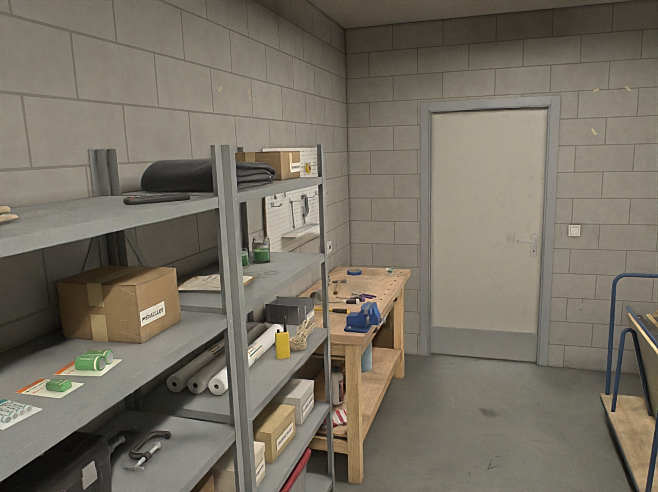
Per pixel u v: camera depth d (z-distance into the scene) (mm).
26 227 965
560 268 4073
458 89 4052
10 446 898
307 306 2897
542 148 4001
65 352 1326
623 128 3762
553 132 3898
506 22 3863
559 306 4129
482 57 3957
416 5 3584
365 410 3141
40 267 1449
